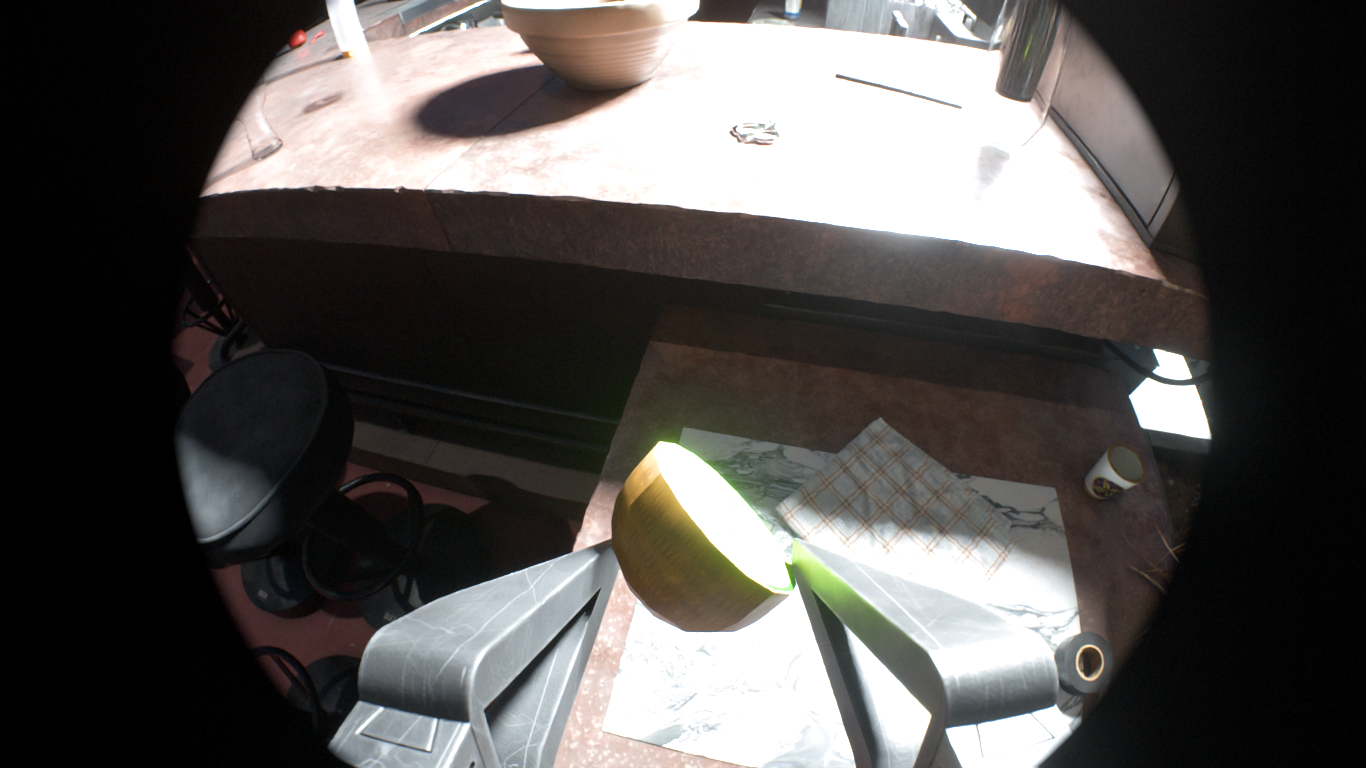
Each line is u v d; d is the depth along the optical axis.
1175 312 0.382
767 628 0.397
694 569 0.102
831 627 0.106
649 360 0.600
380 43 1.003
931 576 0.415
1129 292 0.385
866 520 0.453
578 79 0.614
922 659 0.064
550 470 1.271
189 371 1.784
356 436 1.348
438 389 1.426
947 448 0.508
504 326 1.105
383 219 0.525
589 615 0.111
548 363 1.189
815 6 1.828
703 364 0.594
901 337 0.617
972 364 0.584
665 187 0.456
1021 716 0.056
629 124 0.558
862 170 0.473
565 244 0.500
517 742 0.082
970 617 0.072
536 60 0.762
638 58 0.586
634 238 0.475
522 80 0.692
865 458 0.497
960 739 0.054
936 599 0.081
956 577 0.413
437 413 1.233
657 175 0.472
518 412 1.397
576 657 0.101
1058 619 0.383
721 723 0.351
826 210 0.424
